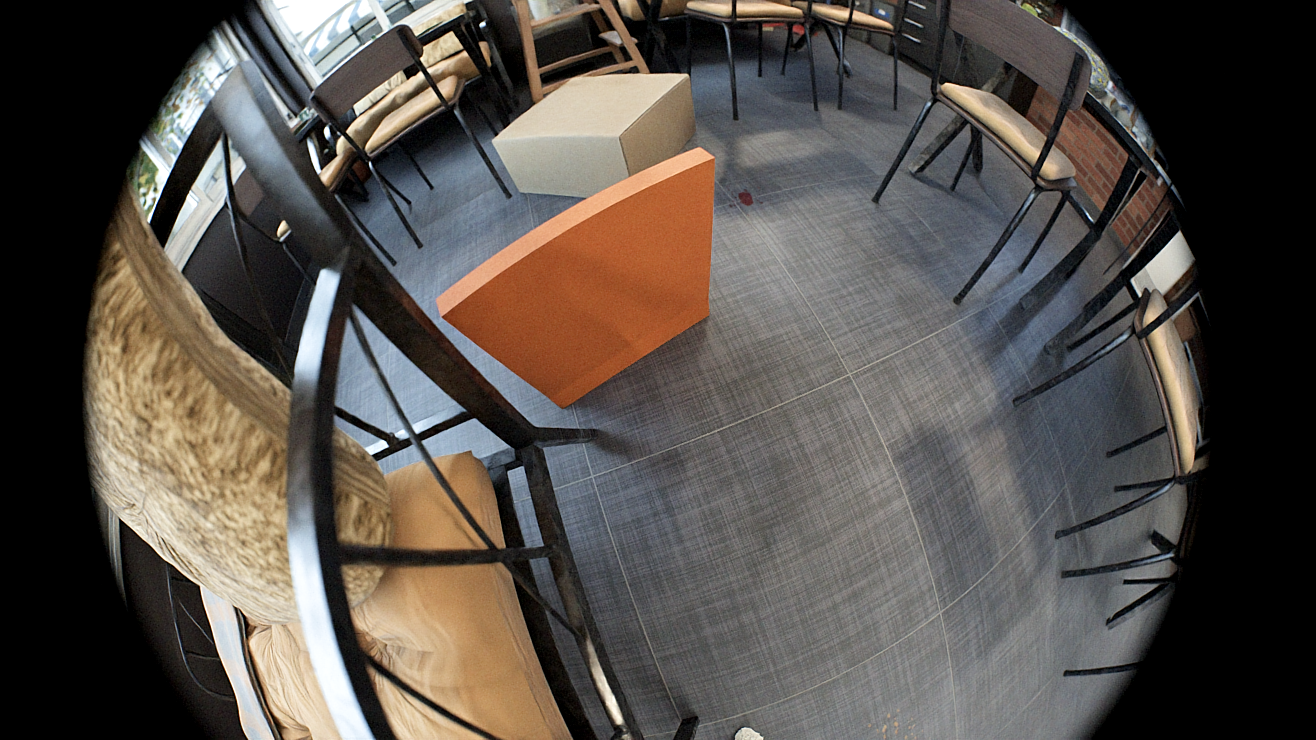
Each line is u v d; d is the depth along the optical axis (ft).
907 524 1.873
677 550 2.119
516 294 1.391
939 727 1.107
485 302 1.316
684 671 1.800
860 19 2.308
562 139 2.714
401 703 0.592
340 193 4.206
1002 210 2.628
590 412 2.555
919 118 1.816
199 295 1.656
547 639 1.061
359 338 0.593
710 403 2.433
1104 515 0.859
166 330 0.177
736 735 1.513
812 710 1.512
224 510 0.301
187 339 0.240
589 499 2.330
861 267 2.625
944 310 2.348
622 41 3.480
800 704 1.553
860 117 3.554
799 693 1.593
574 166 3.028
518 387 2.734
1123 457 1.200
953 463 1.928
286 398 0.534
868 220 2.803
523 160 3.157
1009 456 1.801
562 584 1.136
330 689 0.216
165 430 0.175
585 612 1.116
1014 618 1.284
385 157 6.151
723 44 5.299
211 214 1.735
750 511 2.132
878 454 2.090
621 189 1.290
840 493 2.057
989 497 1.752
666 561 2.104
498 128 4.845
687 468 2.302
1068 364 1.834
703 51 5.143
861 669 1.559
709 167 1.341
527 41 2.995
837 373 2.347
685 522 2.177
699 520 2.167
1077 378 1.751
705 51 5.133
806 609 1.825
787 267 2.731
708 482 2.246
